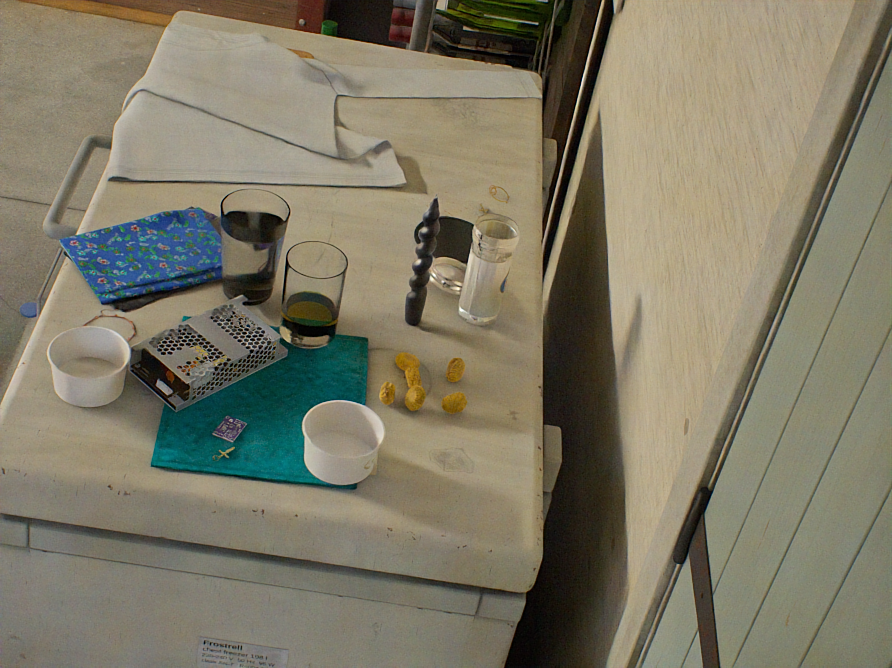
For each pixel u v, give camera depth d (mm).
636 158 1878
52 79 3646
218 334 1593
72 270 1701
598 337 1944
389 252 1834
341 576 1510
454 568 1487
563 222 2498
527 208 1967
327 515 1466
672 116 1688
